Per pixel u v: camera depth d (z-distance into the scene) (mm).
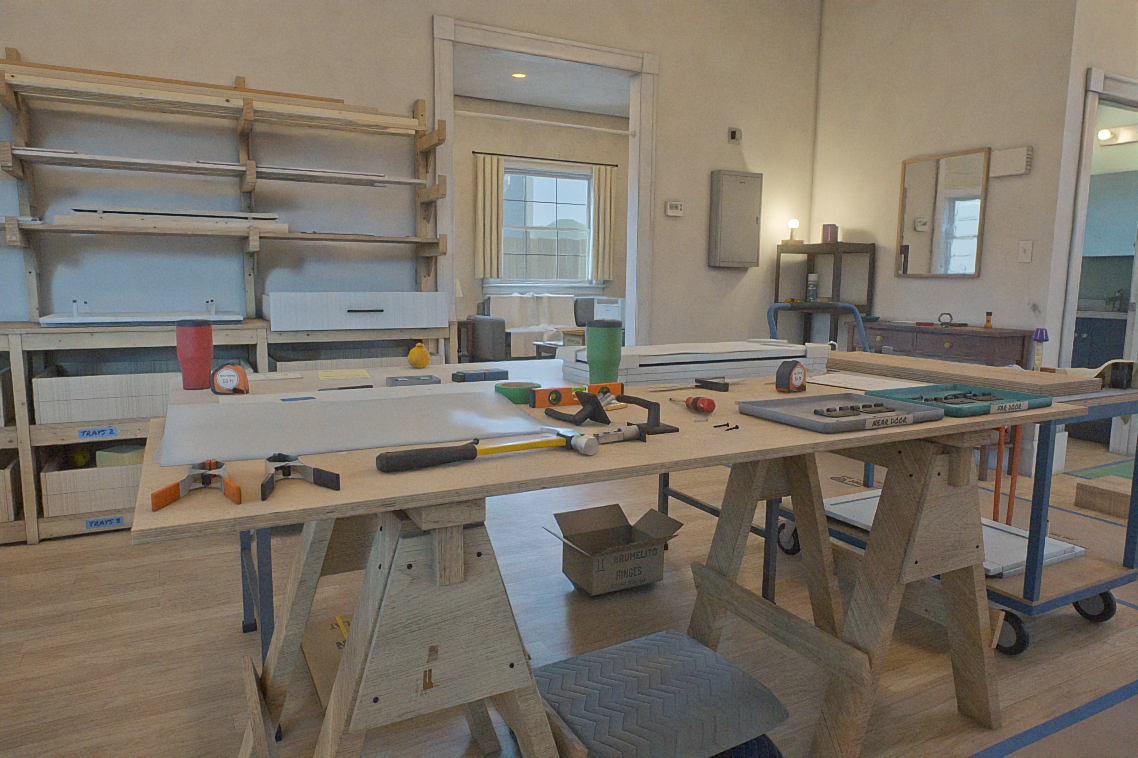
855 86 4908
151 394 3001
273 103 3399
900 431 1347
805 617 2318
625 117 9599
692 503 2683
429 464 1048
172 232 3092
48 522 2888
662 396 1719
